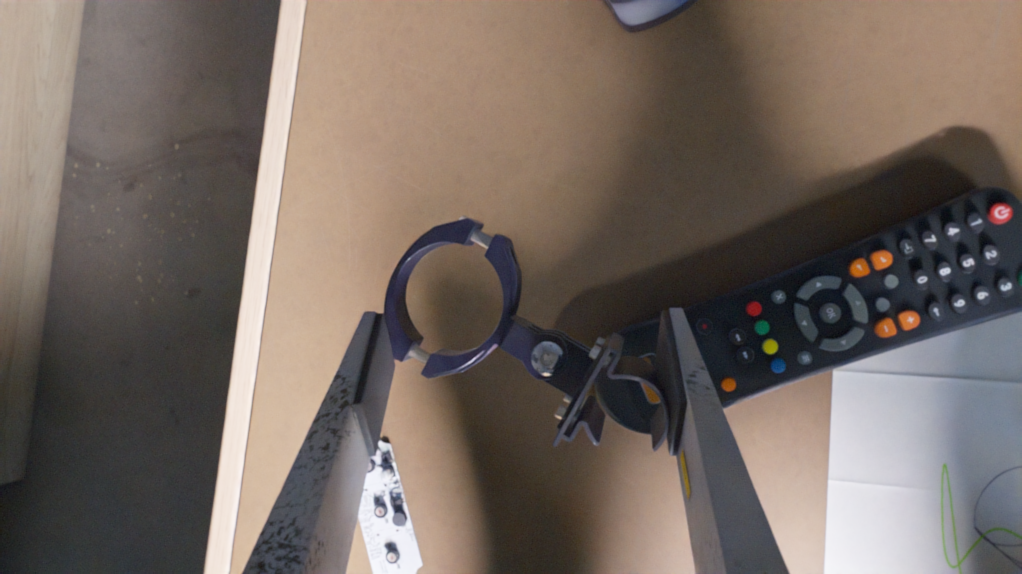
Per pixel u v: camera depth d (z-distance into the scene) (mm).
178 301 1326
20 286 1333
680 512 346
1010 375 313
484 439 369
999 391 314
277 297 396
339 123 388
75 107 1380
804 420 333
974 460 316
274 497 397
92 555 1369
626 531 352
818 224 332
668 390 177
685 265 346
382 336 187
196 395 1317
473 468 370
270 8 1283
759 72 338
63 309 1386
